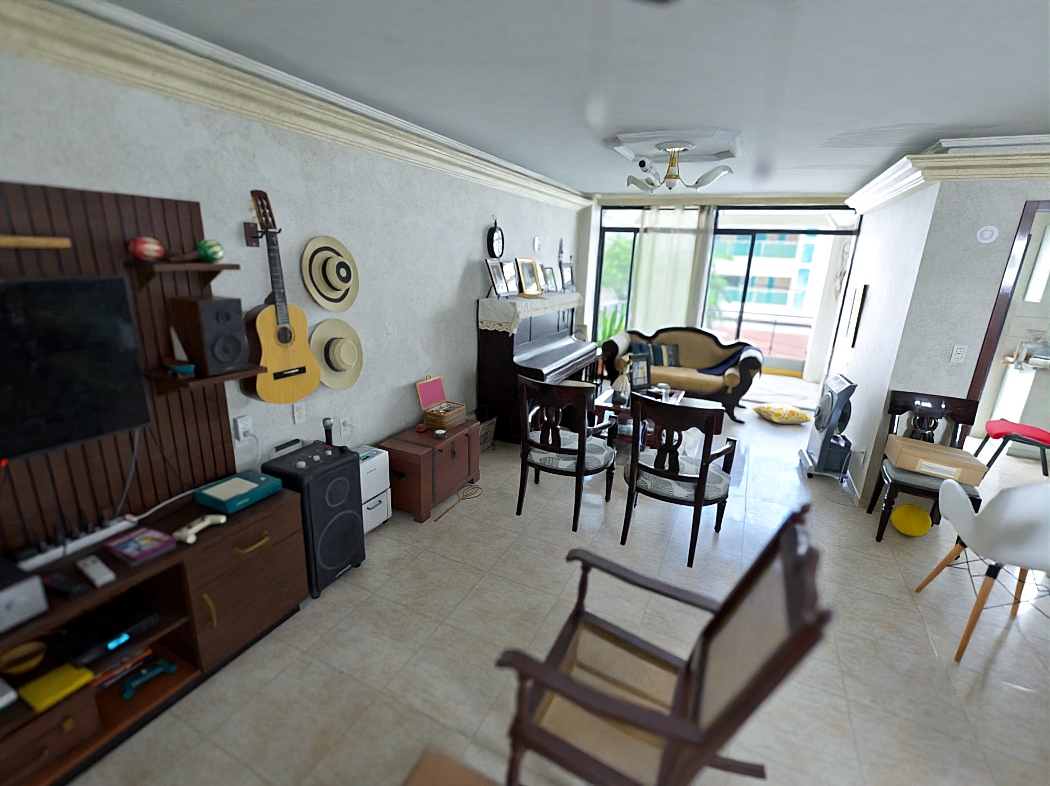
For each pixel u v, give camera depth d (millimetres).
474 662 2064
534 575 2638
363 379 3027
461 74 2108
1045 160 2638
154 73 1754
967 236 2932
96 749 1573
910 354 3187
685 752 1140
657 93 2247
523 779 1613
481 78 2147
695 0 1428
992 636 2334
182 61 1757
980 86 1999
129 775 1576
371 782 1585
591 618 1733
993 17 1454
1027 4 1376
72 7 1548
